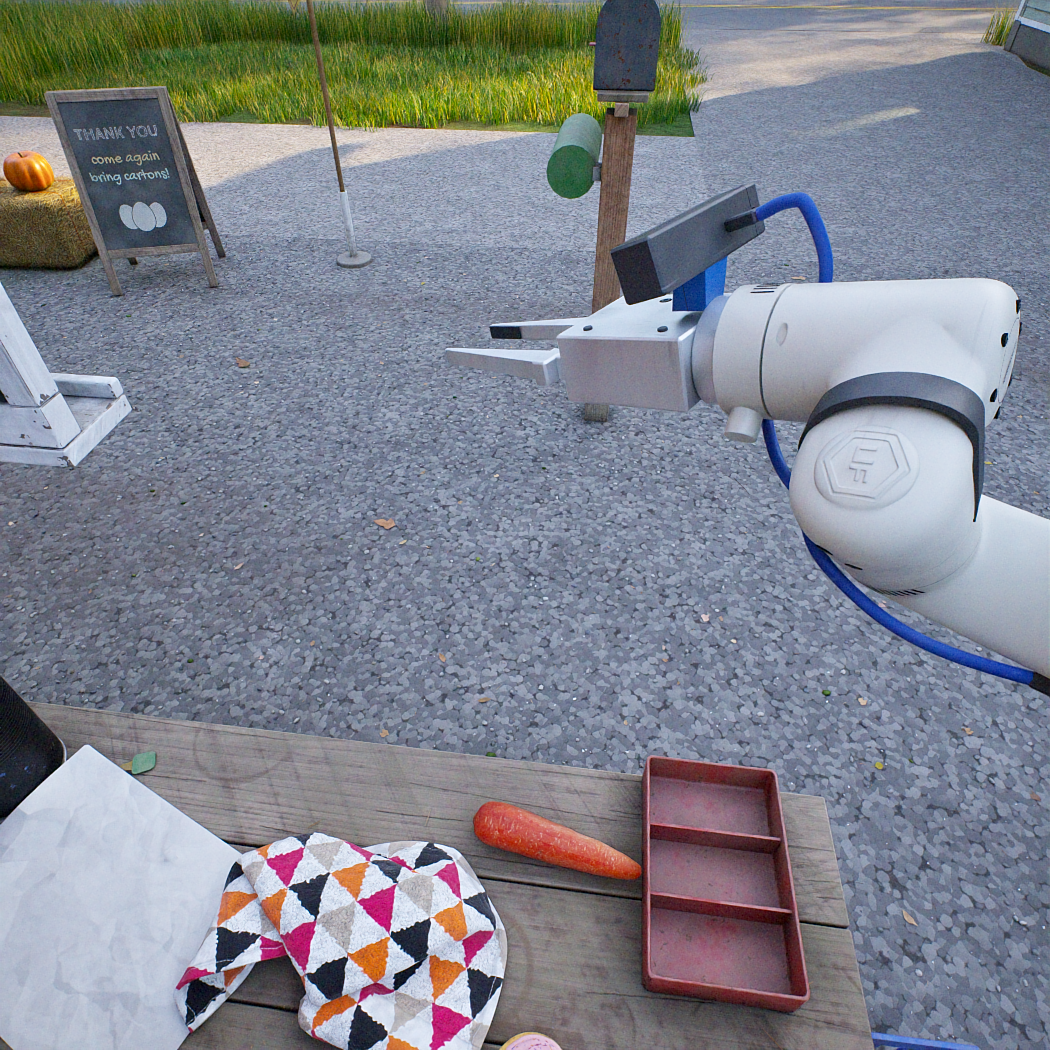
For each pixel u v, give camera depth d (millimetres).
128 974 564
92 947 578
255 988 557
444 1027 527
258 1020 541
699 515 2175
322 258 3740
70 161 3084
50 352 2969
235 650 1788
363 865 590
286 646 1797
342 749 714
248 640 1812
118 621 1861
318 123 5953
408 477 2322
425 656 1773
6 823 649
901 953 1271
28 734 649
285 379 2791
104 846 640
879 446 290
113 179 3154
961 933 1296
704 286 380
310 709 1657
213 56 8000
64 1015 543
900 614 1873
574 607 1894
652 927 587
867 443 293
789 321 347
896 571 316
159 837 644
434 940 548
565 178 2028
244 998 553
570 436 2497
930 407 286
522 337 541
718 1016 543
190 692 1694
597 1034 534
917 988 1231
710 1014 544
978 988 1230
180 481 2308
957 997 1220
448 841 644
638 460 2389
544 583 1961
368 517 2172
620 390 421
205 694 1689
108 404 456
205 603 1908
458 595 1928
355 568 2006
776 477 2317
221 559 2035
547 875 621
